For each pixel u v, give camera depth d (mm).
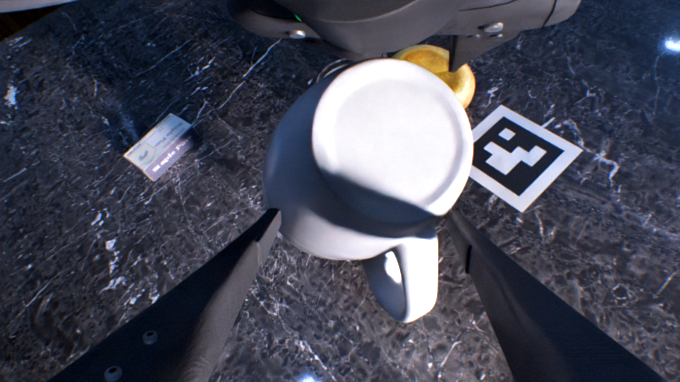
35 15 1437
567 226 266
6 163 414
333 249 157
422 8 82
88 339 284
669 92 310
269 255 295
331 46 169
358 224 126
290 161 134
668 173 273
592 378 66
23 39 566
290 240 195
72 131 422
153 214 337
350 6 70
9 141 434
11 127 448
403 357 240
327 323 260
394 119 129
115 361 70
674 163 276
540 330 80
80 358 71
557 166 292
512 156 304
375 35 91
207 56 451
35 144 422
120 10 555
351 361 244
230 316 101
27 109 462
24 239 349
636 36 349
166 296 92
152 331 77
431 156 130
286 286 279
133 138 396
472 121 330
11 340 295
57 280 318
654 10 363
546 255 258
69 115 439
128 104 429
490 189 292
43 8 1441
